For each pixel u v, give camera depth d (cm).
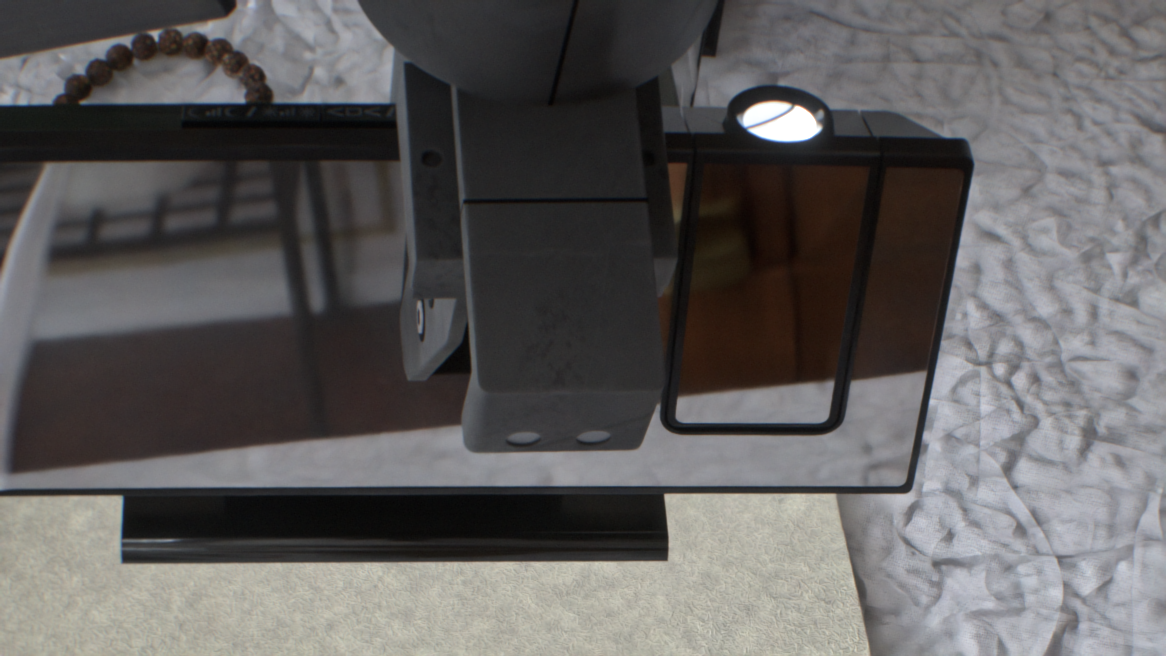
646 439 53.6
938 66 77.3
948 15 78.1
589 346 40.7
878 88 77.0
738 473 54.4
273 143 48.0
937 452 71.7
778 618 69.2
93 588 70.1
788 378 52.8
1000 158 75.8
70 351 50.6
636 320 41.0
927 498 71.1
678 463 54.1
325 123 48.6
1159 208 75.0
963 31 77.9
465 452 53.4
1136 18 78.0
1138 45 77.5
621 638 69.0
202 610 69.7
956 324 73.4
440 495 55.8
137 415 51.9
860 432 54.0
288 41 78.4
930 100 76.8
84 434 52.1
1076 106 76.6
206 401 51.8
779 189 49.7
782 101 50.5
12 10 39.4
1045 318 73.5
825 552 70.0
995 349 73.1
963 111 76.6
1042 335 73.2
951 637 69.3
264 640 69.3
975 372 72.7
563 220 41.3
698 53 75.0
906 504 71.0
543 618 69.4
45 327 50.2
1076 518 70.7
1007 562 70.2
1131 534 70.5
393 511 55.4
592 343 40.7
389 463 53.4
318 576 70.0
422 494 55.8
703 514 70.6
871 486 55.0
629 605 69.5
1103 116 76.4
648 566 69.9
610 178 41.7
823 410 53.5
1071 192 75.3
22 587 70.1
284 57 78.1
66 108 49.2
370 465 53.3
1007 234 74.7
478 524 55.4
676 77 72.3
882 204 50.1
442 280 42.6
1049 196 75.2
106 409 51.7
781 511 70.5
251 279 49.9
